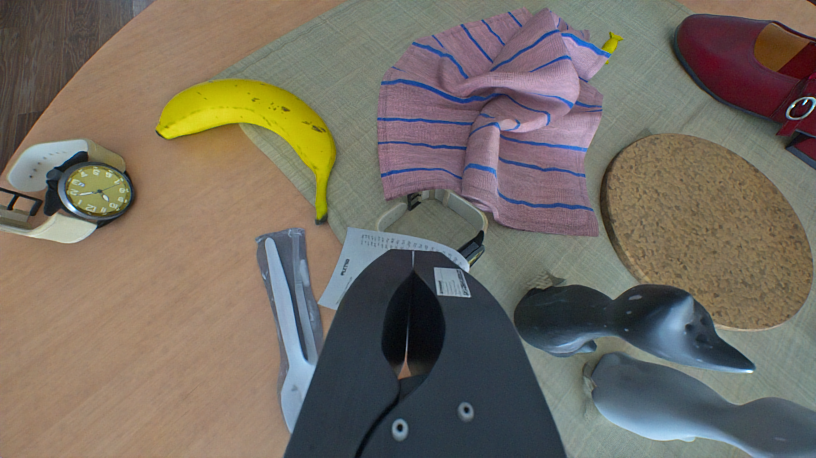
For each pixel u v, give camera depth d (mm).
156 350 180
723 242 225
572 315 152
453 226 223
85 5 1225
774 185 248
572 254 222
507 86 223
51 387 169
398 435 56
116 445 162
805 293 215
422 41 272
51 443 160
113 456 161
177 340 183
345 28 286
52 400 167
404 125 246
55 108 232
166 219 208
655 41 317
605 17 324
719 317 204
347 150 238
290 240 210
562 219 223
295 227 214
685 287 209
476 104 247
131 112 236
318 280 202
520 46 236
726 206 237
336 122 247
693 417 135
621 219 225
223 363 180
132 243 201
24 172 195
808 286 218
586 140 241
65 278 190
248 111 213
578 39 248
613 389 171
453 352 76
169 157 225
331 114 250
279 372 181
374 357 73
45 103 1050
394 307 104
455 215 226
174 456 163
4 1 1198
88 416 166
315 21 286
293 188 224
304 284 200
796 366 207
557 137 247
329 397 64
